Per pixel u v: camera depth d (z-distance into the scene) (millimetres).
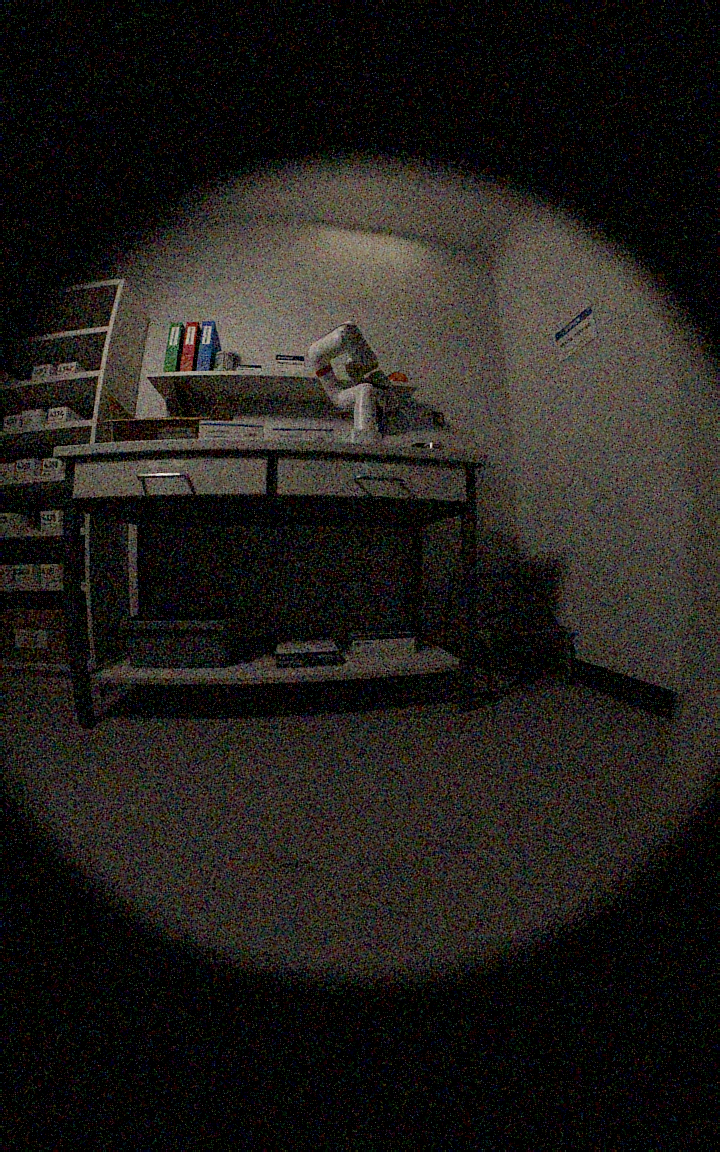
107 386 1091
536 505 1565
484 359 1683
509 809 591
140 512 1156
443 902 391
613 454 1084
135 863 421
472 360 1669
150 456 857
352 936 339
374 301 1554
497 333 1698
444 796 656
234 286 1413
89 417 1293
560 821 532
